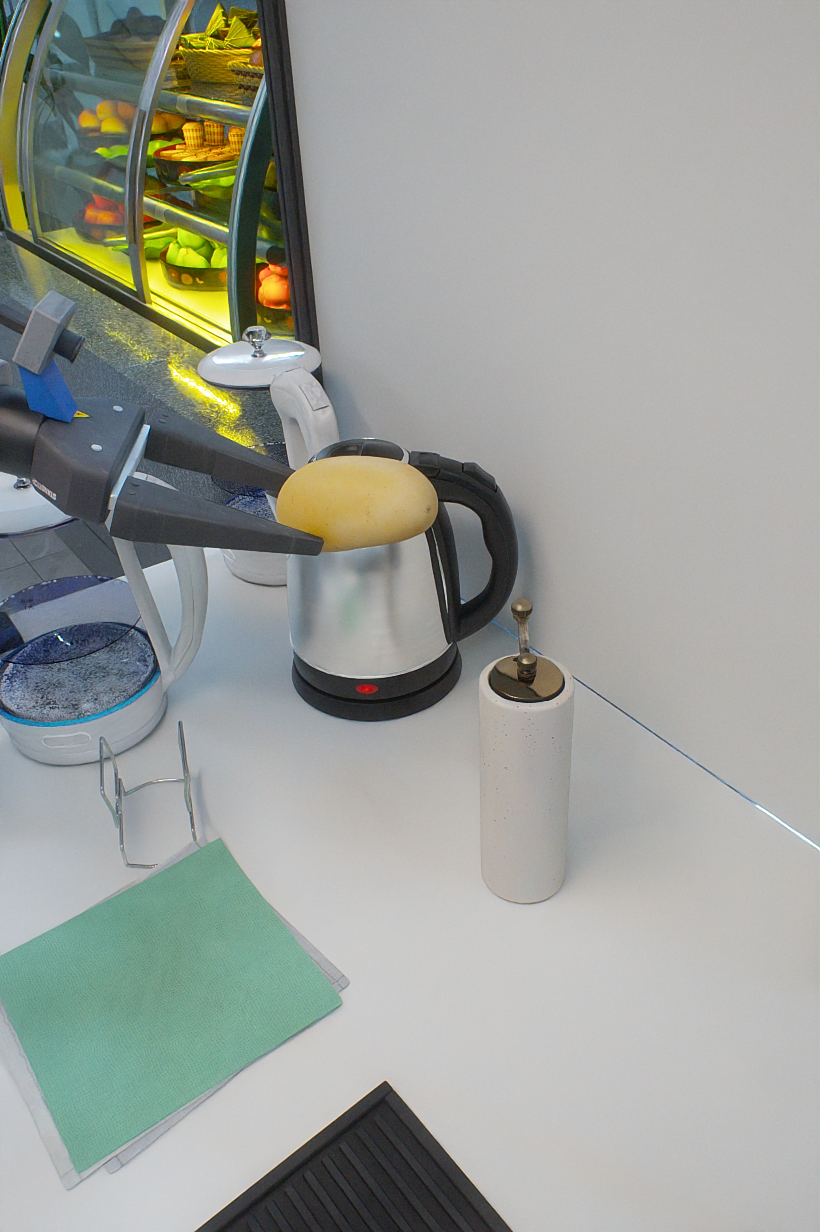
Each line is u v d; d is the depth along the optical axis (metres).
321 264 1.049
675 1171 0.559
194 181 2.326
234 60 2.365
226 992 0.660
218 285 2.527
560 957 0.675
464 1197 0.546
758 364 0.640
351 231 0.980
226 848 0.762
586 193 0.710
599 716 0.880
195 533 0.579
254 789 0.824
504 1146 0.573
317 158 0.985
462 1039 0.629
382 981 0.666
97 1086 0.611
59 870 0.761
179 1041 0.633
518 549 0.931
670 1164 0.562
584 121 0.690
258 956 0.682
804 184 0.573
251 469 0.659
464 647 0.976
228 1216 0.542
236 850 0.769
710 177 0.622
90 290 2.473
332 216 0.999
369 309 1.002
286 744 0.869
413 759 0.845
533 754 0.635
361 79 0.882
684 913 0.701
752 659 0.733
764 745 0.754
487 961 0.675
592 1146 0.571
